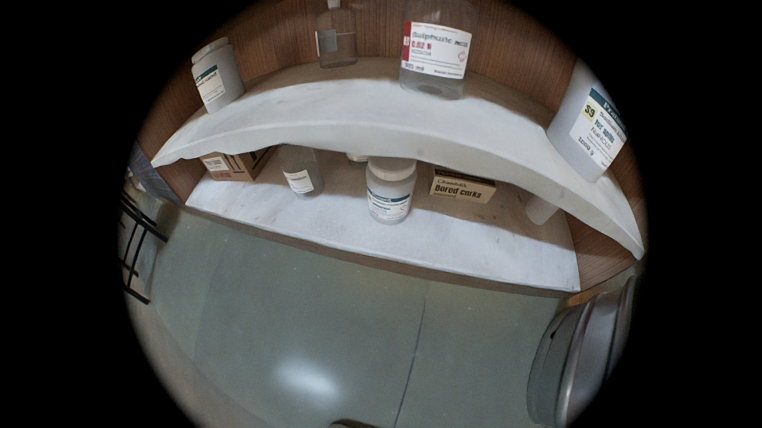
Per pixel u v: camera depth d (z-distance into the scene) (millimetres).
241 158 370
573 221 373
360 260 405
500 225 385
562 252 350
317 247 401
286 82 230
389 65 257
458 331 362
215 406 203
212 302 363
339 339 354
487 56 247
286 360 321
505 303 386
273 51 292
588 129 84
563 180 116
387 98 159
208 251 436
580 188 114
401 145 138
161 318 287
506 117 163
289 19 199
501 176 135
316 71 253
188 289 367
